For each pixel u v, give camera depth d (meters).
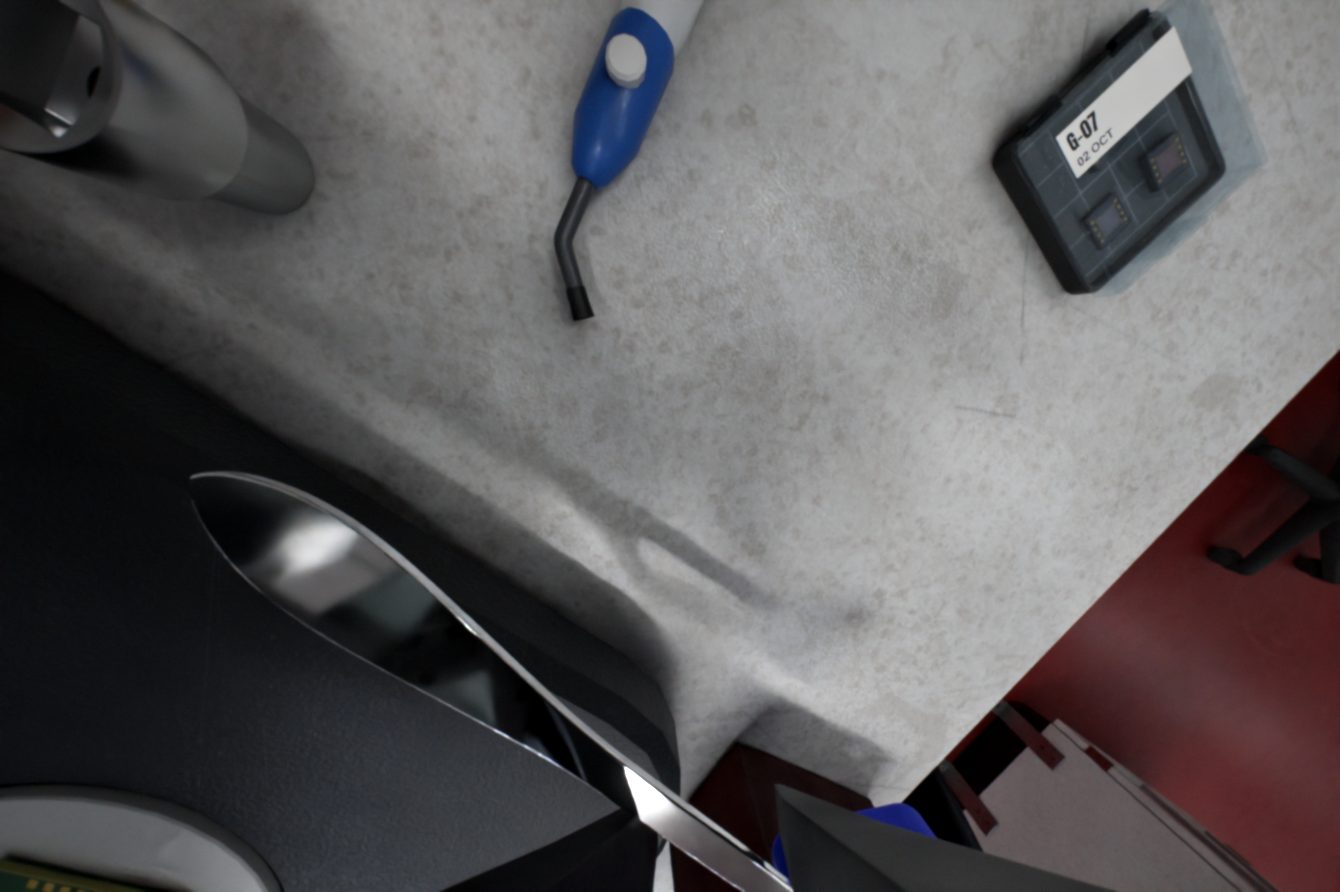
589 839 0.069
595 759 0.081
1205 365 0.150
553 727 0.079
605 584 0.137
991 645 0.167
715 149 0.111
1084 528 0.160
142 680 0.091
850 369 0.131
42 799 0.092
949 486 0.147
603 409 0.123
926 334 0.132
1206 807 1.508
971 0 0.112
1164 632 1.263
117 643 0.089
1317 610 1.340
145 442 0.083
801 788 0.157
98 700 0.091
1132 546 0.165
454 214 0.106
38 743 0.091
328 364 0.110
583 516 0.130
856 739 0.169
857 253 0.123
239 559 0.070
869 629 0.157
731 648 0.150
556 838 0.118
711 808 0.151
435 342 0.113
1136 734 1.357
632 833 0.078
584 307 0.106
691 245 0.116
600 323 0.118
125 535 0.084
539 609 0.121
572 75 0.103
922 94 0.116
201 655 0.092
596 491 0.129
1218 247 0.140
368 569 0.073
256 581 0.071
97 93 0.061
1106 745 1.348
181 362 0.106
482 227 0.108
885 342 0.131
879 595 0.154
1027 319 0.136
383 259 0.107
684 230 0.115
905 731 0.172
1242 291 0.145
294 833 0.106
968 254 0.128
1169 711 1.353
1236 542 1.217
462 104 0.101
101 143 0.061
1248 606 1.289
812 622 0.152
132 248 0.099
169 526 0.085
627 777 0.082
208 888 0.103
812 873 0.070
